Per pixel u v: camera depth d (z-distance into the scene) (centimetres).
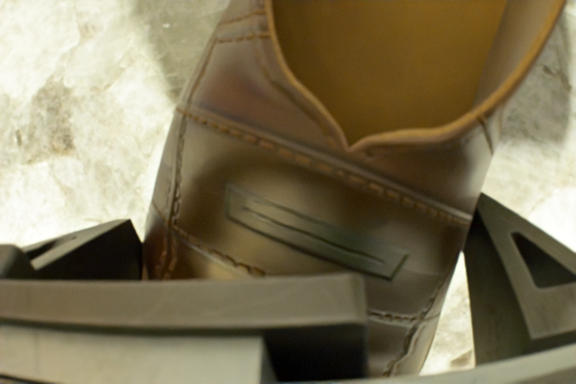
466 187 6.5
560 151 11.8
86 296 5.1
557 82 11.5
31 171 14.8
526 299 6.8
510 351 7.1
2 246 6.1
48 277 7.0
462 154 5.8
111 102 13.9
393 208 6.0
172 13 13.2
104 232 9.3
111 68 13.7
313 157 5.8
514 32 8.1
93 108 14.0
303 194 6.2
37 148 14.6
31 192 14.9
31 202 14.9
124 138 14.0
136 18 13.4
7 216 15.3
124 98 13.8
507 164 12.2
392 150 5.5
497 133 6.5
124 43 13.6
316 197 6.2
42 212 14.9
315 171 5.8
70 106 14.2
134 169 14.0
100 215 14.5
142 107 13.7
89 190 14.4
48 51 14.1
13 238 15.3
